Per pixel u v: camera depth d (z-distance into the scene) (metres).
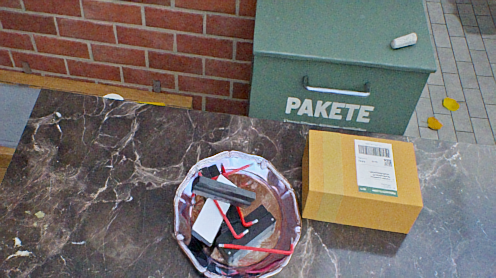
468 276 1.028
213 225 1.040
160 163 1.178
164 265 1.026
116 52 1.856
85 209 1.100
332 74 1.274
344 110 1.352
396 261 1.044
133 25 1.762
